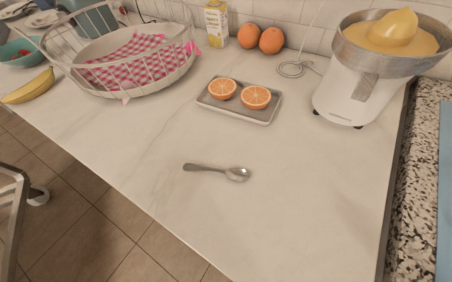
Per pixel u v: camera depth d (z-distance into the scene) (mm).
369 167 347
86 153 416
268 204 323
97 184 1372
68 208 1285
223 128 427
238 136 411
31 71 630
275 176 351
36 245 1166
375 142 377
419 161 342
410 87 491
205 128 431
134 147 416
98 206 1275
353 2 436
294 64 528
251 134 412
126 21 813
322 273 263
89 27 690
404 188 322
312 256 275
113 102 510
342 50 298
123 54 636
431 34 298
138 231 1163
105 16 701
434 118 394
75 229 1201
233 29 653
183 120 451
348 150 371
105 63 385
